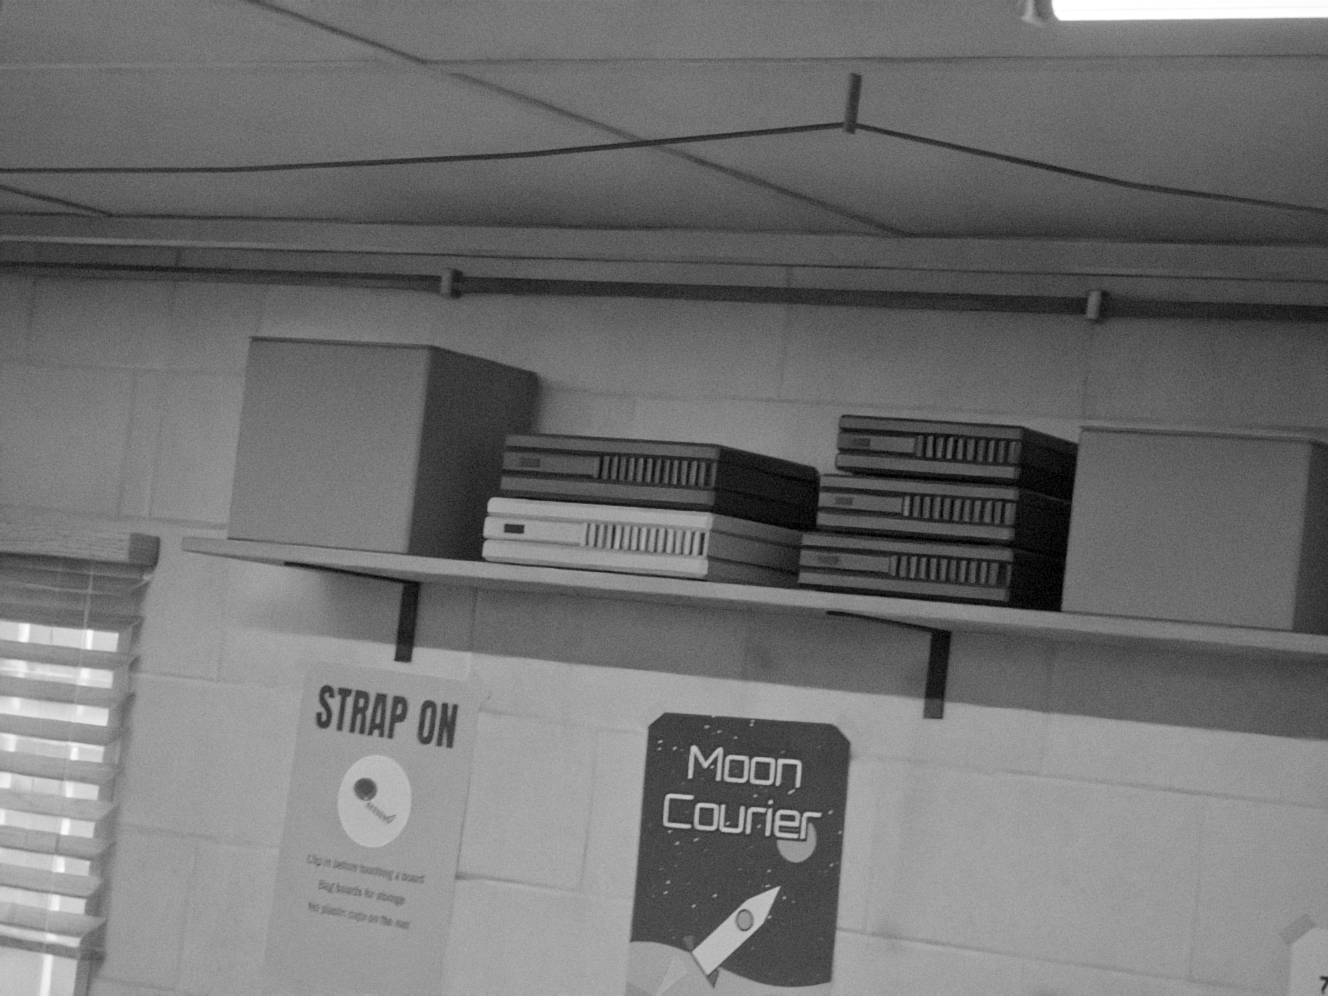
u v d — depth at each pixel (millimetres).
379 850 4577
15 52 3693
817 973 4217
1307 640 3646
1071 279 4143
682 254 4397
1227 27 2904
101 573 4882
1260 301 4013
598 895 4397
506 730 4495
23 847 4834
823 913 4220
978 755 4137
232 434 4786
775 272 4359
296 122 3937
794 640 4286
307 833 4642
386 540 4314
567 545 4182
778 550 4178
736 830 4297
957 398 4205
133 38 3533
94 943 4822
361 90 3682
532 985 4431
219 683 4752
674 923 4330
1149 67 3073
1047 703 4099
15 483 4985
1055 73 3175
